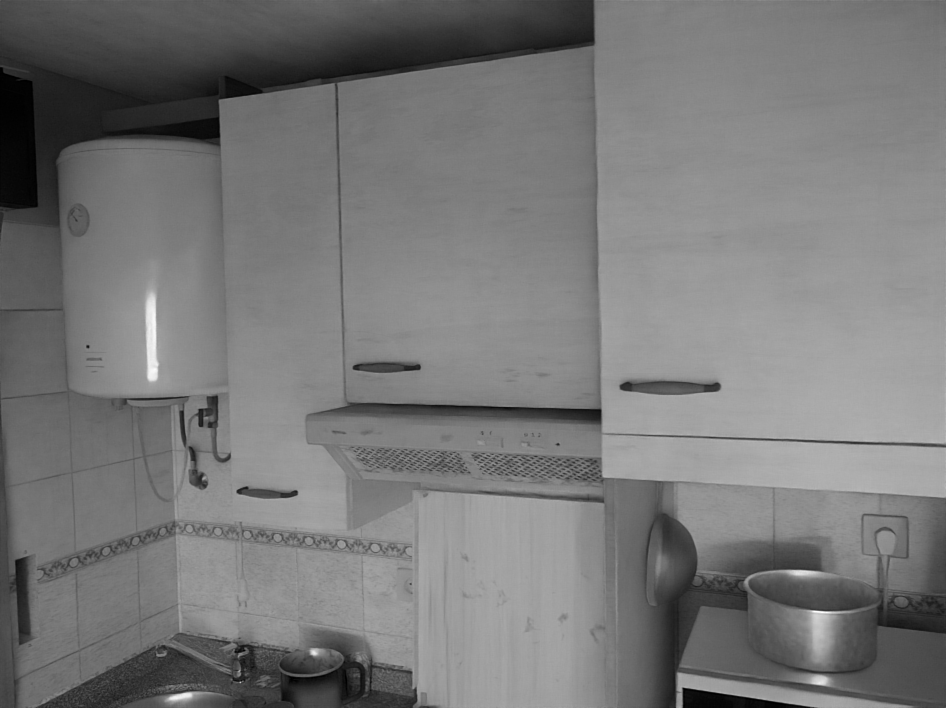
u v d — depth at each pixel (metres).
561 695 1.872
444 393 1.616
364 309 1.675
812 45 1.106
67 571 2.004
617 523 1.275
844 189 1.101
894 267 1.083
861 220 1.095
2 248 1.842
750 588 1.459
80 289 1.782
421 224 1.616
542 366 1.537
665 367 1.203
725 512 1.764
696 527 1.789
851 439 1.113
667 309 1.198
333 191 1.688
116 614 2.146
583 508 1.851
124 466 2.170
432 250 1.610
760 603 1.370
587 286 1.496
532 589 1.898
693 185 1.174
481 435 1.430
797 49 1.113
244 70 1.982
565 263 1.509
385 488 1.869
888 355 1.091
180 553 2.344
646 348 1.212
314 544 2.169
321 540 2.160
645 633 1.493
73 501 2.020
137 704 2.109
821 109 1.106
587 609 1.849
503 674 1.926
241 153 1.769
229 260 1.796
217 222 1.824
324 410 1.724
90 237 1.760
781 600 1.504
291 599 2.206
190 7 1.576
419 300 1.626
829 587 1.480
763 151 1.137
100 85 2.085
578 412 1.518
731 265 1.161
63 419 1.993
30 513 1.909
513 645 1.916
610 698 1.282
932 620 1.624
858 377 1.106
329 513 1.733
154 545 2.270
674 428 1.203
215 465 2.280
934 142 1.058
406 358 1.644
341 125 1.672
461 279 1.590
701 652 1.397
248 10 1.597
